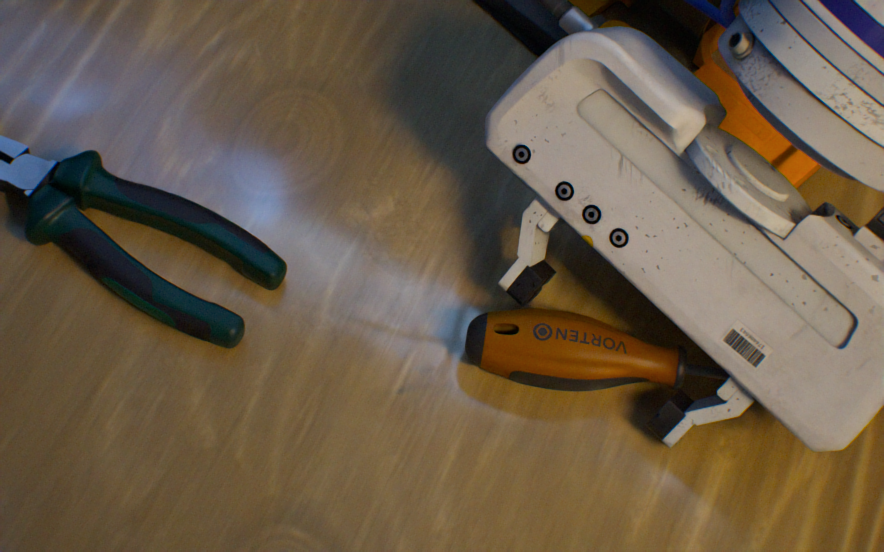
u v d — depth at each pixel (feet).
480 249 2.242
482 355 2.077
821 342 1.918
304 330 2.147
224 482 2.021
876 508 2.094
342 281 2.192
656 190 1.973
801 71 1.764
